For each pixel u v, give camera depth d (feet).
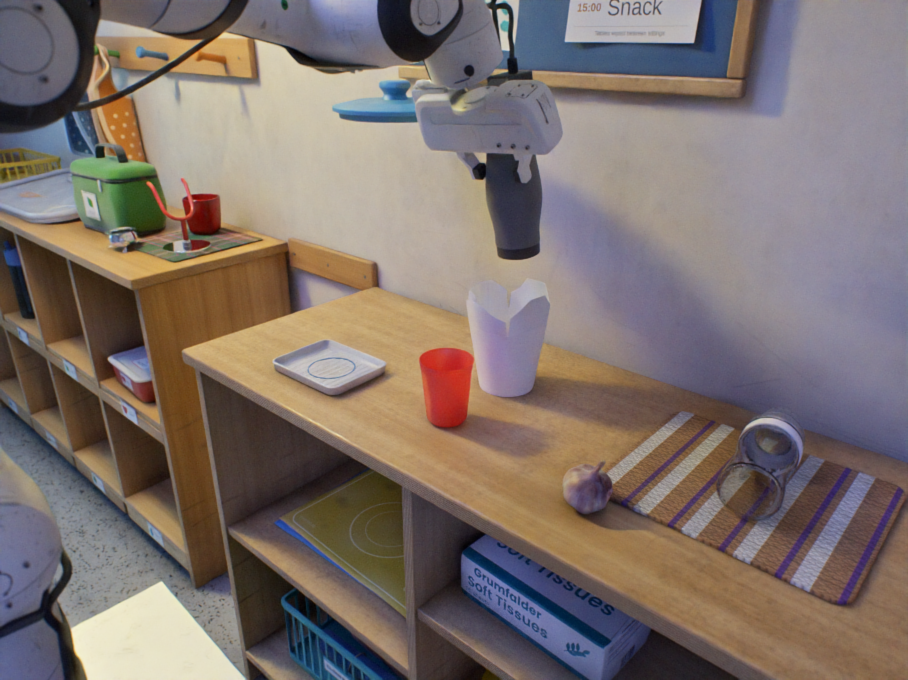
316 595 3.731
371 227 4.648
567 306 3.761
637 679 2.749
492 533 2.477
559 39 3.273
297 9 2.351
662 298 3.366
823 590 2.136
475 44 2.505
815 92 2.669
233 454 4.138
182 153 6.024
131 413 5.312
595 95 3.279
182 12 1.710
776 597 2.131
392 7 2.172
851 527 2.410
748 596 2.134
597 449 2.885
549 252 3.732
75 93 1.393
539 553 2.343
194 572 5.506
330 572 3.890
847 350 2.874
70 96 1.384
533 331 3.180
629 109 3.188
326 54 2.434
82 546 6.031
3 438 7.630
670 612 2.073
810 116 2.705
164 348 4.788
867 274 2.739
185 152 5.984
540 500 2.568
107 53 6.018
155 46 5.672
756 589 2.161
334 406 3.211
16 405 7.715
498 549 3.090
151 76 2.356
